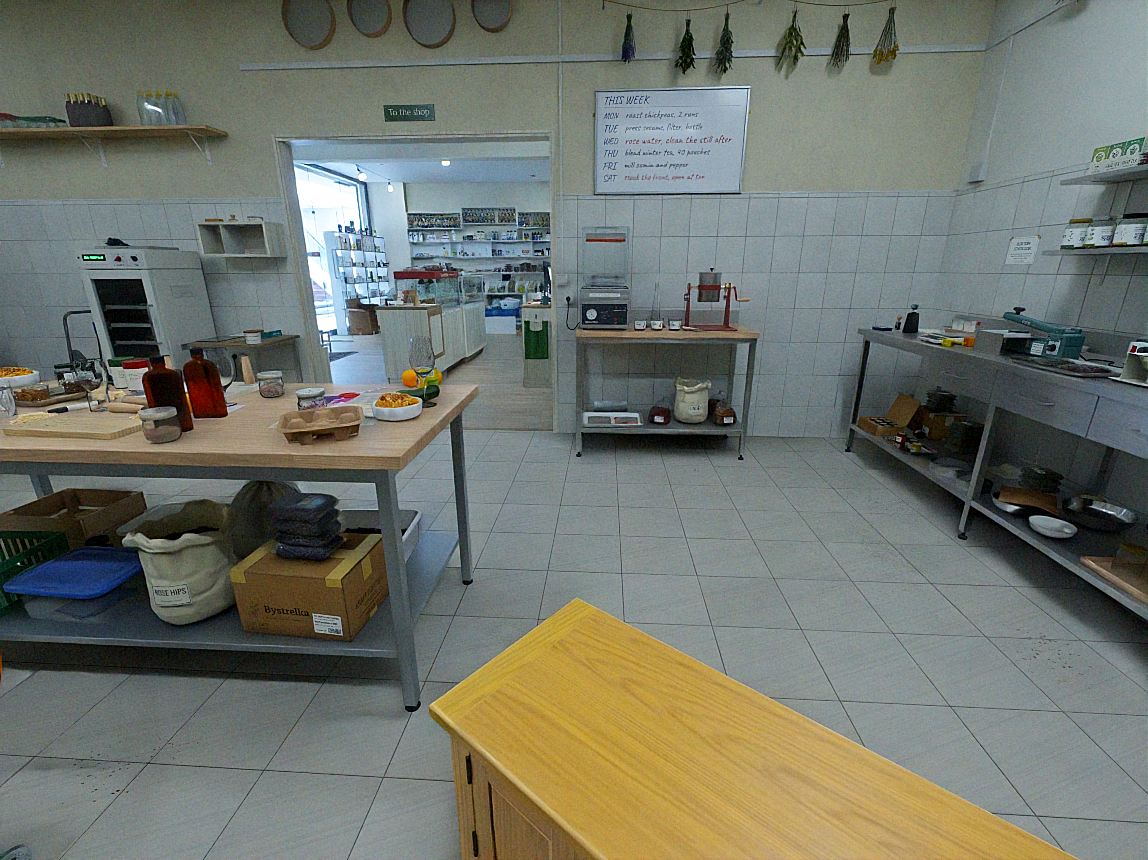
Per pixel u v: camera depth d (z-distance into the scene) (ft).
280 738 4.841
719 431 11.661
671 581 7.257
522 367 22.975
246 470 4.433
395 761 4.612
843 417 13.213
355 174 35.233
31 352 14.071
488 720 3.132
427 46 11.202
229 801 4.270
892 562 7.716
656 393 13.328
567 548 8.117
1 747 4.754
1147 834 4.009
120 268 11.358
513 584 7.197
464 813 3.479
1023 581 7.243
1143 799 4.273
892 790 2.708
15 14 11.587
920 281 12.109
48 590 5.121
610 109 11.403
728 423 11.926
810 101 11.141
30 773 4.509
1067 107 8.752
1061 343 7.348
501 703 3.255
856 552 7.989
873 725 4.967
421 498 9.893
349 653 4.953
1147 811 4.178
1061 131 8.860
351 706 5.193
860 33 10.716
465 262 40.226
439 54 11.307
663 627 6.328
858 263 12.073
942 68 10.812
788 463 11.633
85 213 12.837
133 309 12.565
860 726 4.956
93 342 13.870
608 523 8.913
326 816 4.151
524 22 11.027
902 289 12.187
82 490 7.135
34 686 5.449
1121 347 7.703
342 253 34.397
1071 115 8.674
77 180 12.606
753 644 6.039
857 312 12.409
